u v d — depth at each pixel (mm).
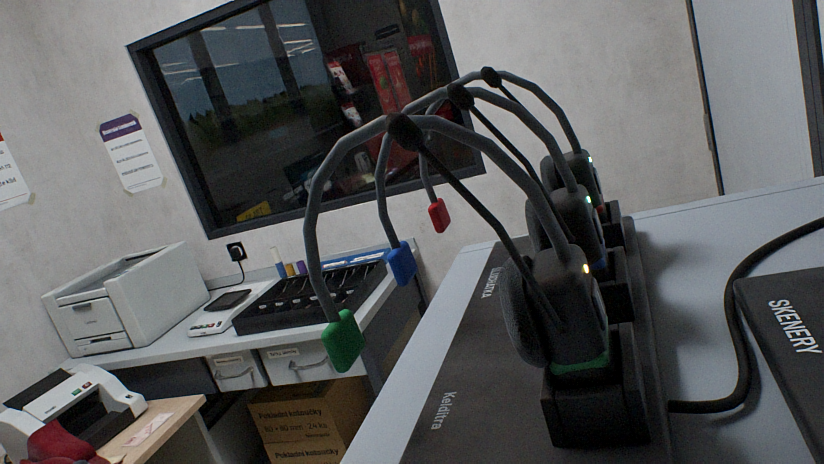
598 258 351
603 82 1753
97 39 2201
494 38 1798
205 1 2025
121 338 1980
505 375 335
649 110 1744
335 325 307
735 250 435
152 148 2302
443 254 2102
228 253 2375
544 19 1739
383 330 1778
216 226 2411
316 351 1709
